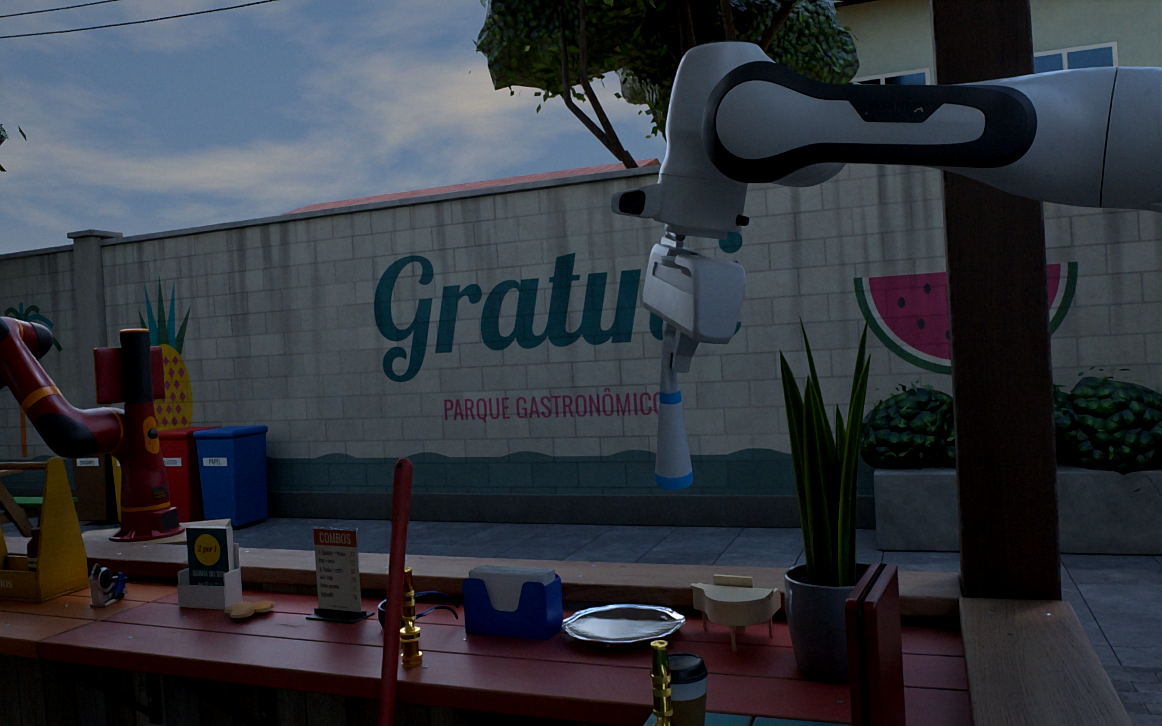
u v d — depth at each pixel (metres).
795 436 1.243
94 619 1.719
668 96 10.809
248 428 7.866
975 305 1.378
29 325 2.666
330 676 1.360
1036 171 0.687
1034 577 1.359
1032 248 1.346
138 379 2.612
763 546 6.091
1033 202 1.343
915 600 1.415
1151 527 5.194
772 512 6.647
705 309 0.823
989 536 1.380
